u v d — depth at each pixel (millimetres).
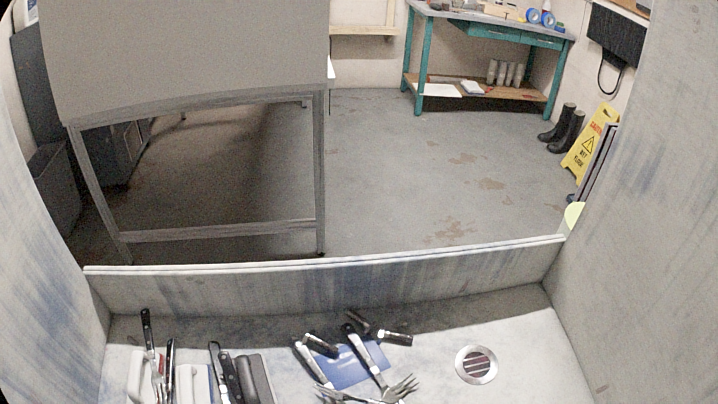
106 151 1840
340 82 3257
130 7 865
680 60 312
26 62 1277
